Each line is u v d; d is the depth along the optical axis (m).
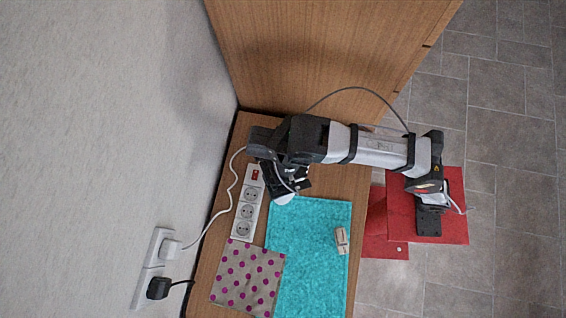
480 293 1.487
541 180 1.638
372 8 0.493
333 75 0.701
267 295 0.797
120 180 0.431
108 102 0.375
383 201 1.158
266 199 0.874
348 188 0.879
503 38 1.891
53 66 0.289
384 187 1.630
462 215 0.921
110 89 0.374
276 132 0.560
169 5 0.470
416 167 0.521
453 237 0.904
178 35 0.516
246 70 0.757
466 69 1.834
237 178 0.887
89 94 0.342
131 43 0.397
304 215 0.855
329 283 0.805
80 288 0.387
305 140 0.509
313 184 0.884
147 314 0.601
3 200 0.264
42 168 0.298
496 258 1.531
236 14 0.571
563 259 1.523
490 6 1.960
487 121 1.738
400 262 1.535
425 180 0.530
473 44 1.882
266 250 0.828
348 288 0.804
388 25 0.521
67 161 0.328
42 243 0.315
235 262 0.825
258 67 0.733
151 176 0.516
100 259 0.418
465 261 1.530
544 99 1.770
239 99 0.926
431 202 0.774
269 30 0.596
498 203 1.608
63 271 0.352
